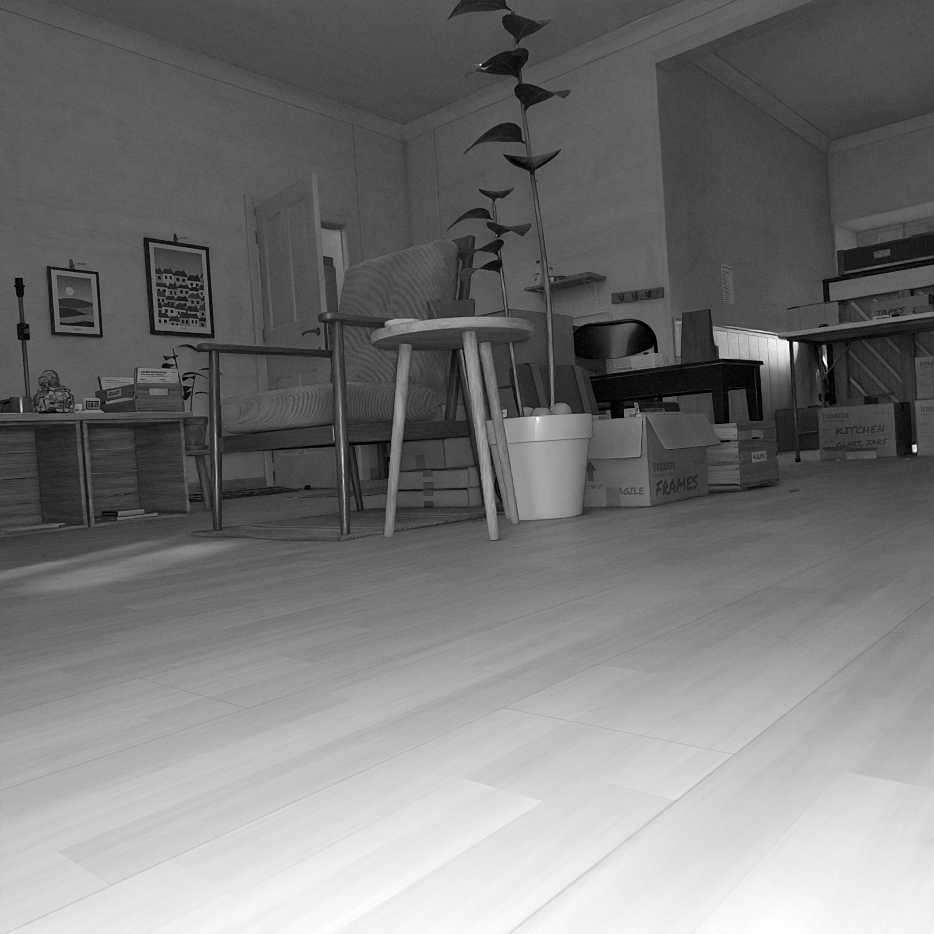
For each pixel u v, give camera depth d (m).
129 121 5.252
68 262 4.931
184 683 0.800
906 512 1.824
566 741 0.576
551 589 1.173
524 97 2.259
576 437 2.217
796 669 0.708
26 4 4.771
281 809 0.496
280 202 5.626
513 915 0.368
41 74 4.852
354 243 6.653
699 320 3.377
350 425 2.159
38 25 4.849
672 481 2.524
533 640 0.877
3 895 0.416
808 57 6.250
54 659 0.943
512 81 6.258
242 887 0.408
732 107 6.510
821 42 6.019
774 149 7.166
